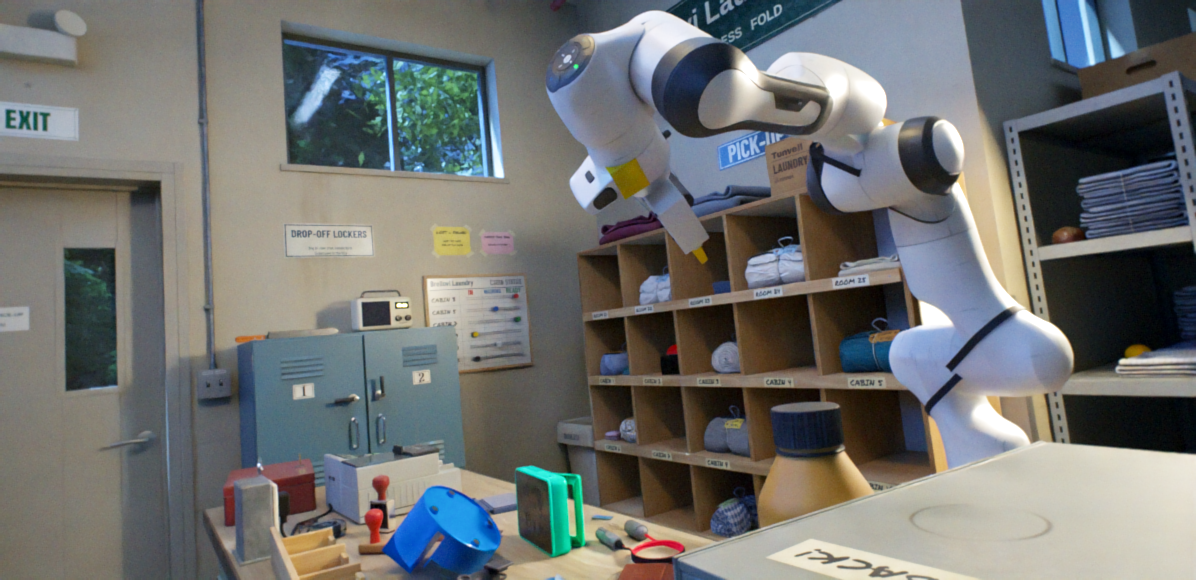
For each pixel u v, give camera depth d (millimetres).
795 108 741
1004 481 380
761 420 2448
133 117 2690
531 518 1076
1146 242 1910
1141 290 2791
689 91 646
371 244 3163
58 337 2572
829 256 2267
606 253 3351
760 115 714
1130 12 3270
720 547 316
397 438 2667
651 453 2859
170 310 2657
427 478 1389
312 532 1133
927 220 938
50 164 2506
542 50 3904
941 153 837
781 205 2404
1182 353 2127
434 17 3531
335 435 2536
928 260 948
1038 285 2139
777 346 2556
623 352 3246
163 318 2743
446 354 2835
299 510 1458
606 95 699
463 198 3476
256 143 2940
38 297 2557
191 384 2672
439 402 2787
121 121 2664
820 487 439
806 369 2452
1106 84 2456
